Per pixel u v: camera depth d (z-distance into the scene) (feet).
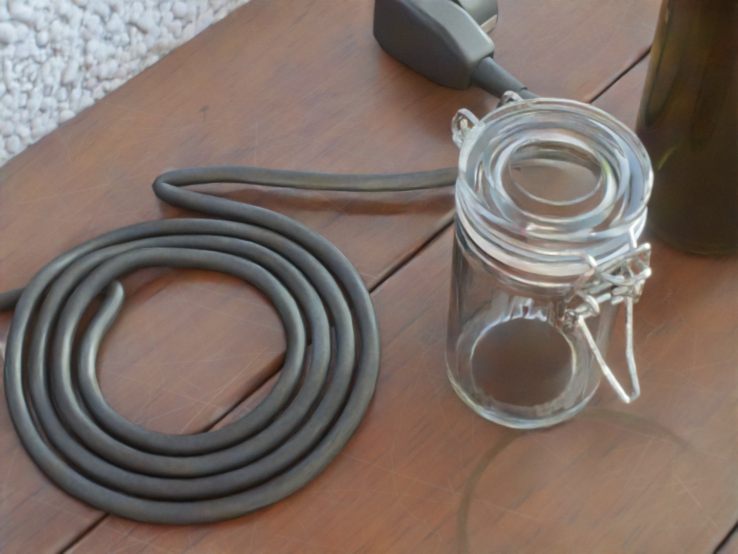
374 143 1.450
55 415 1.186
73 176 1.419
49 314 1.251
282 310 1.271
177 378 1.236
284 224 1.338
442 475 1.162
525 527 1.124
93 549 1.109
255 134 1.461
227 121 1.476
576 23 1.591
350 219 1.373
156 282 1.317
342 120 1.476
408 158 1.434
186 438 1.167
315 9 1.612
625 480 1.154
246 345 1.262
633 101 1.495
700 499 1.139
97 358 1.252
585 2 1.620
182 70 1.536
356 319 1.284
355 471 1.165
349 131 1.463
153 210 1.384
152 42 1.537
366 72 1.531
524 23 1.591
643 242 1.348
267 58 1.549
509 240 0.975
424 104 1.493
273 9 1.613
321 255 1.320
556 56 1.549
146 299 1.302
